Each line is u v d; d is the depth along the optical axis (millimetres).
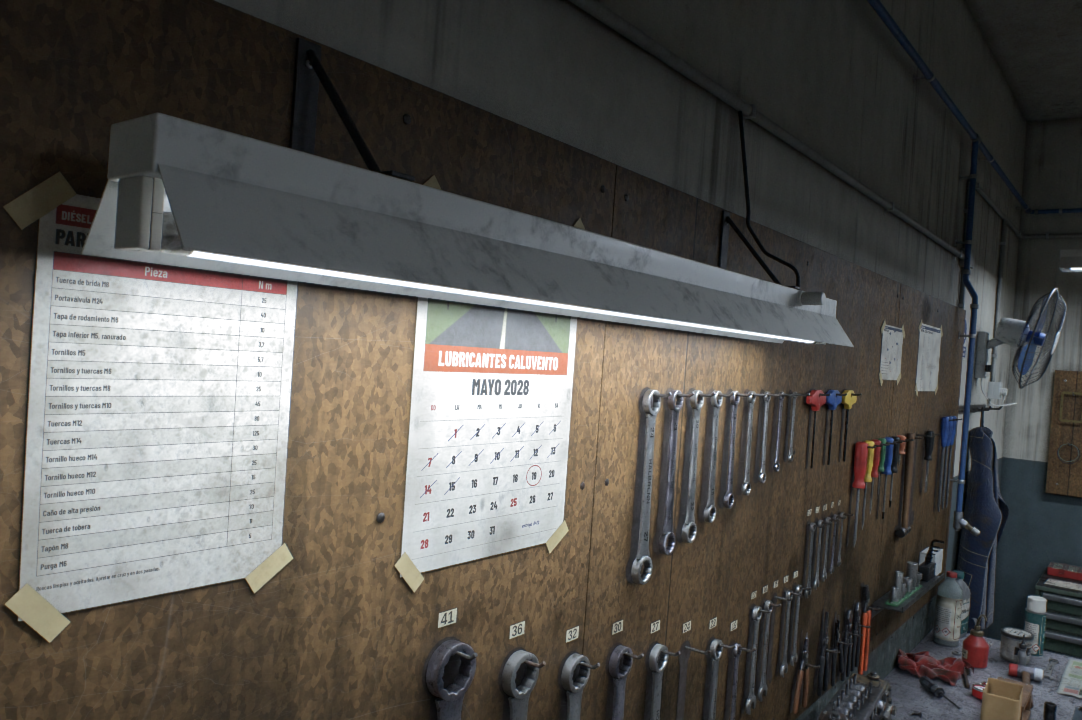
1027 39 3185
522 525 991
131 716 622
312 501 745
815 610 1886
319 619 759
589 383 1088
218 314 658
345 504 775
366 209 603
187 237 462
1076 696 2436
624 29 1130
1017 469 4189
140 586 620
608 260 862
